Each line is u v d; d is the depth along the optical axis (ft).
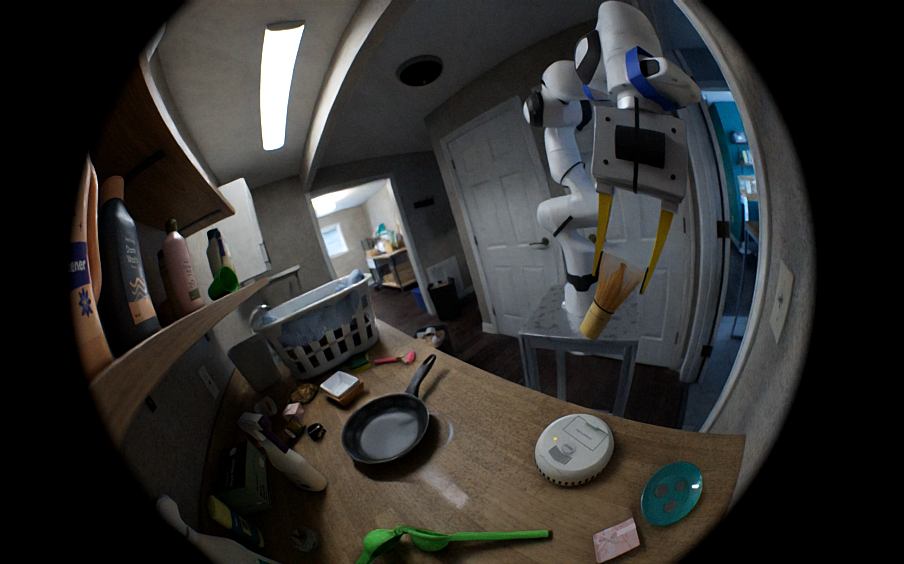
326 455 1.238
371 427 1.487
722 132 3.905
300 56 2.191
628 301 2.113
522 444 1.069
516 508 0.684
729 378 0.655
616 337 1.709
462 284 12.732
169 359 0.250
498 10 2.176
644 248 3.593
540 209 2.297
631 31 0.313
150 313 0.420
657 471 0.449
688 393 2.588
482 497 0.804
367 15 1.585
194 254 2.238
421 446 1.254
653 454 0.582
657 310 3.654
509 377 5.910
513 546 0.473
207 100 1.688
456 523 0.676
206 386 1.397
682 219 2.723
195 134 2.165
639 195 3.335
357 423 1.488
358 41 1.935
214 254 1.940
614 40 0.405
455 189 7.155
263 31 1.212
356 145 7.401
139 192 0.550
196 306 0.865
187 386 1.051
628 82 0.444
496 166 5.734
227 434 1.240
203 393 1.278
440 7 2.031
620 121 0.562
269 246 7.176
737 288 3.611
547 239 5.427
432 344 5.870
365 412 1.585
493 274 7.391
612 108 0.566
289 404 1.758
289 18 1.256
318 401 1.926
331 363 2.485
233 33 0.866
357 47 2.004
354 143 7.148
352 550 0.501
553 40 2.923
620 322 1.868
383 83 4.118
